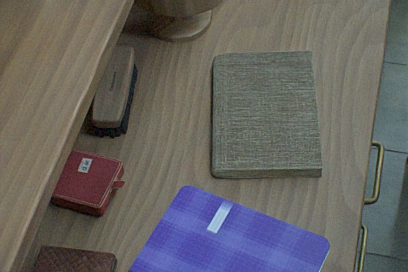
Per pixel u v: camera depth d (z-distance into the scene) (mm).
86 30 669
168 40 1254
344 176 1076
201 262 999
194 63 1223
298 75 1170
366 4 1283
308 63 1183
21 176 578
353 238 1016
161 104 1175
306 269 984
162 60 1231
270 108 1134
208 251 1008
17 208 560
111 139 1139
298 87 1155
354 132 1122
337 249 1007
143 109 1171
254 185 1075
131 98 1179
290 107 1131
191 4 1177
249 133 1107
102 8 685
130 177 1095
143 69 1222
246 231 1023
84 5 689
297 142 1092
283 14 1280
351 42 1232
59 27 673
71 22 676
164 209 1059
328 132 1125
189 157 1111
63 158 599
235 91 1157
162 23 1258
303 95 1144
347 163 1089
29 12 687
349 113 1144
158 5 1184
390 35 2477
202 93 1184
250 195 1066
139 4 1205
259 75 1173
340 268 990
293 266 988
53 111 615
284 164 1070
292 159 1074
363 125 1129
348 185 1067
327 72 1196
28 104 621
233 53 1204
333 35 1244
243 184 1077
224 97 1153
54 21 678
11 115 615
